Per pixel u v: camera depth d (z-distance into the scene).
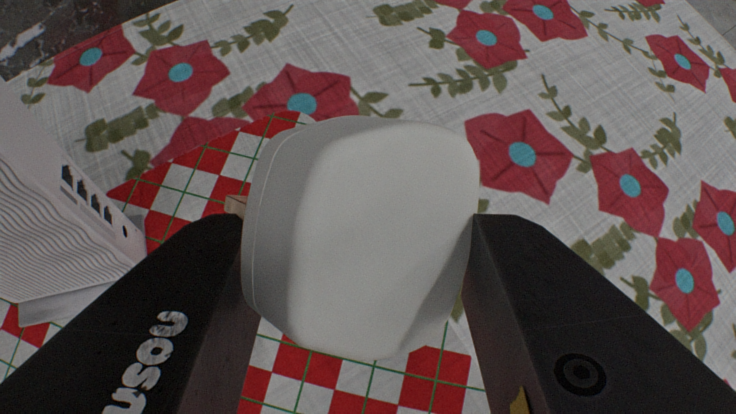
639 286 0.269
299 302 0.072
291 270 0.071
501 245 0.088
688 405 0.051
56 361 0.058
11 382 0.053
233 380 0.079
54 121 0.286
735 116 0.354
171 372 0.058
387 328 0.087
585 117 0.327
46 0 0.270
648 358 0.060
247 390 0.222
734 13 1.819
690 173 0.315
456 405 0.227
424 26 0.353
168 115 0.295
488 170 0.297
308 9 0.351
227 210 0.102
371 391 0.228
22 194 0.138
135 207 0.261
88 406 0.051
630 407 0.052
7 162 0.120
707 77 0.373
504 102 0.325
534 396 0.059
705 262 0.281
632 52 0.371
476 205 0.100
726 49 0.401
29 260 0.182
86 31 0.316
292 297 0.072
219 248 0.086
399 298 0.088
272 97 0.308
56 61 0.312
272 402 0.220
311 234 0.070
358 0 0.361
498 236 0.091
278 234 0.074
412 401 0.227
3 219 0.146
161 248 0.086
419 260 0.090
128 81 0.306
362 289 0.080
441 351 0.240
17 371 0.055
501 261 0.083
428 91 0.322
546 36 0.364
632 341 0.064
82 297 0.230
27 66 0.303
